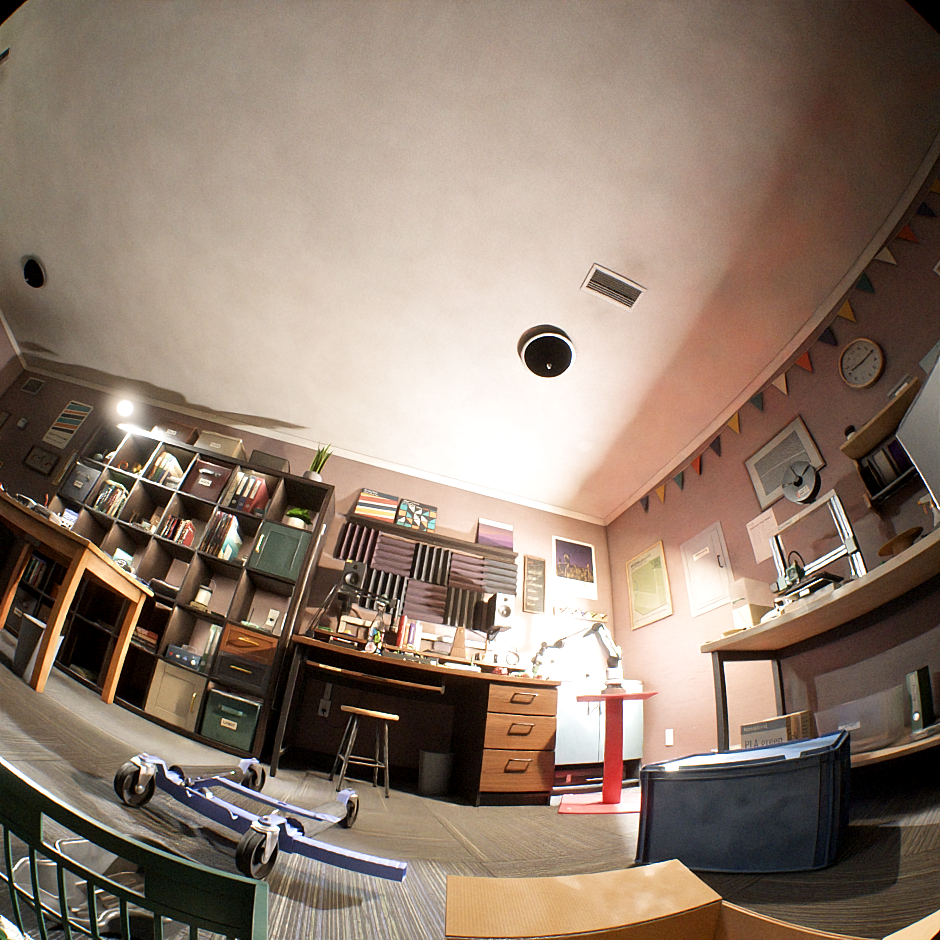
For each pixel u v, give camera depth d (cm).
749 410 211.3
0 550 146.4
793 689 128.2
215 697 156.7
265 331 220.9
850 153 71.8
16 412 211.6
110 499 193.3
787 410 178.5
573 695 217.3
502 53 89.4
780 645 135.3
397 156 133.2
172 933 13.8
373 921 37.0
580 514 357.8
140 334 219.2
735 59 63.5
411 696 221.5
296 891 41.2
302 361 241.1
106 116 78.6
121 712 119.8
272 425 299.1
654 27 64.5
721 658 131.8
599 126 111.7
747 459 205.4
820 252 124.3
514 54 89.2
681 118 98.1
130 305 196.2
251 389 265.7
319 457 276.8
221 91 92.9
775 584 135.0
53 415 231.6
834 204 99.3
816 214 108.9
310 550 222.0
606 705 180.4
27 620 81.4
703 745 167.5
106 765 56.9
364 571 245.5
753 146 96.2
